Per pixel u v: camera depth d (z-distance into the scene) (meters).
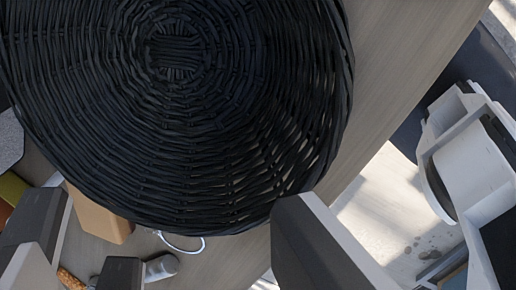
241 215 0.221
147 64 0.238
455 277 1.299
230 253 0.342
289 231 0.053
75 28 0.219
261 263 0.339
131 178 0.255
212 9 0.206
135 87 0.253
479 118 0.458
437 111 0.707
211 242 0.340
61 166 0.237
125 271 0.138
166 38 0.223
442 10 0.172
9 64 0.197
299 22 0.166
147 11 0.214
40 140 0.229
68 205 0.101
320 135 0.176
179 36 0.220
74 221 0.403
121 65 0.246
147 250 0.385
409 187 1.243
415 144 0.959
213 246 0.343
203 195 0.244
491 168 0.391
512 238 0.354
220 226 0.232
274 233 0.060
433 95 0.864
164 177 0.258
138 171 0.257
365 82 0.211
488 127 0.420
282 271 0.059
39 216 0.090
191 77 0.236
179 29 0.219
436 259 1.416
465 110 0.667
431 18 0.177
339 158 0.247
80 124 0.246
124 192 0.251
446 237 1.330
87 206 0.312
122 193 0.251
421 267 1.467
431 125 0.625
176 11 0.212
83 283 0.522
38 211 0.091
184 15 0.211
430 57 0.190
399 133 0.955
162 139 0.267
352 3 0.186
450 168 0.453
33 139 0.224
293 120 0.197
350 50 0.140
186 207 0.244
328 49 0.152
